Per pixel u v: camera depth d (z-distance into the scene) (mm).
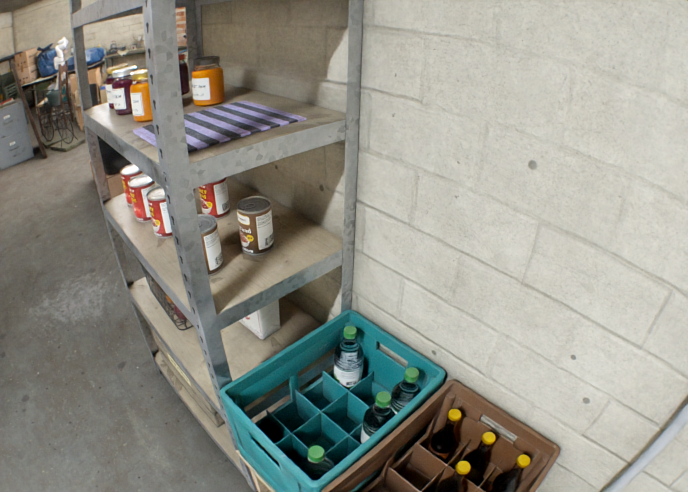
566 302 623
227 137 677
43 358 1552
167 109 526
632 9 364
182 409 1431
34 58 5091
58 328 1722
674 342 483
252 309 826
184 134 563
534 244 634
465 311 803
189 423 1382
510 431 800
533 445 761
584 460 686
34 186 3159
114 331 1744
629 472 539
